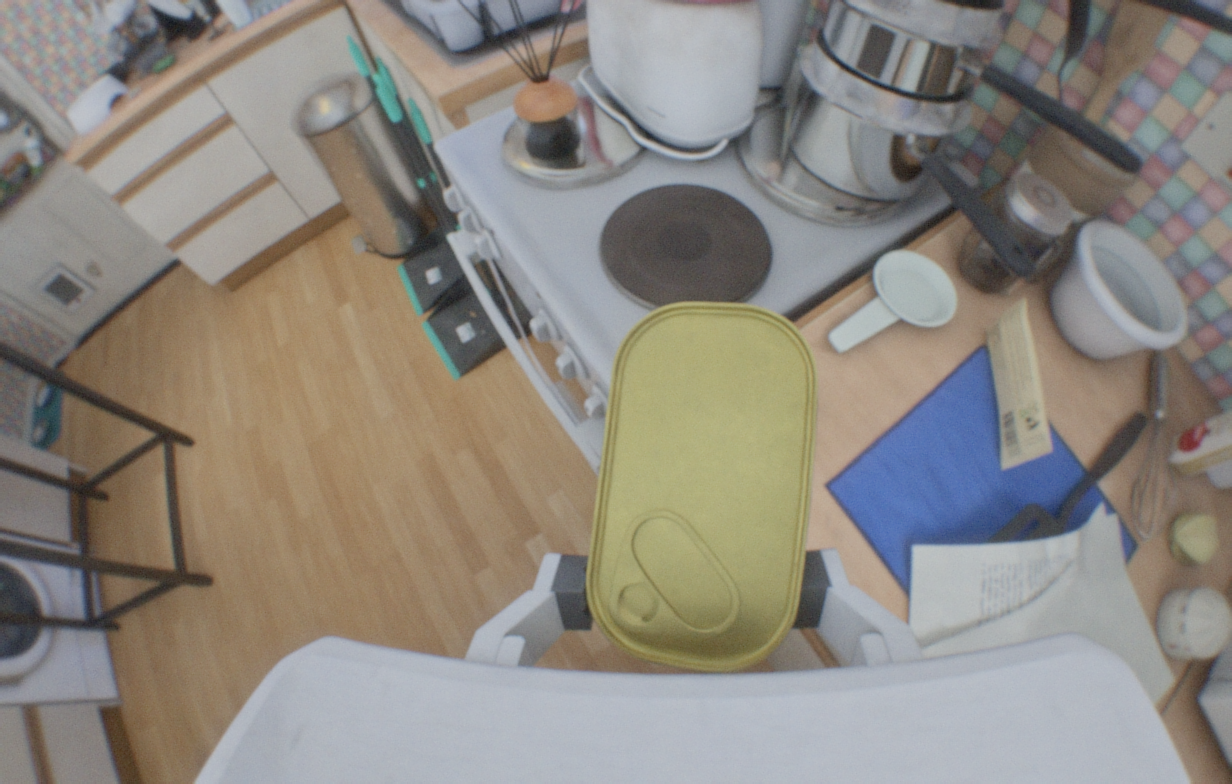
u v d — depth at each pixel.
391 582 1.232
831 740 0.069
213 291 1.791
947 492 0.362
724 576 0.119
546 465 1.339
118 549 1.321
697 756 0.072
